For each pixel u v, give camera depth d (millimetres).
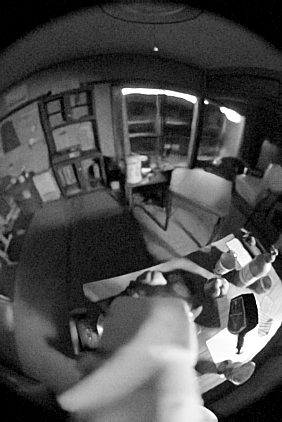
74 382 284
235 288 375
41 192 1749
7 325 469
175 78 1237
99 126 1639
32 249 1260
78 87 917
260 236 1339
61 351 513
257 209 1223
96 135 1702
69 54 449
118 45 516
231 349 196
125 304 131
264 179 1384
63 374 322
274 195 1134
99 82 1080
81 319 661
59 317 759
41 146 1470
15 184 1325
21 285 891
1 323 440
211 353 209
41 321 679
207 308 342
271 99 448
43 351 446
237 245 518
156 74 1156
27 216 1717
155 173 1472
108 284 427
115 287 420
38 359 350
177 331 80
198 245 1332
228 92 987
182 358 51
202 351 225
